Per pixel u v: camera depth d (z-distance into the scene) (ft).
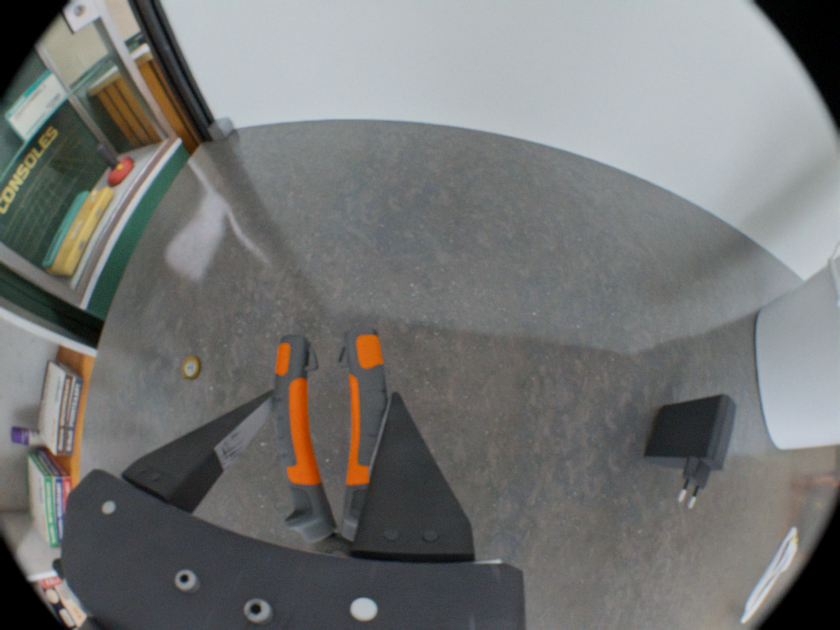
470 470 0.669
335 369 0.756
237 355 0.762
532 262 0.877
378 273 0.855
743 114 0.474
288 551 0.177
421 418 0.716
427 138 1.083
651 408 0.710
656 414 0.702
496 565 0.169
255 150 1.081
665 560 0.509
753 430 0.637
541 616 0.493
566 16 0.532
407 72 0.893
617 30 0.501
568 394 0.735
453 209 0.943
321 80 0.939
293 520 0.401
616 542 0.566
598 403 0.723
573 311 0.821
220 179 1.022
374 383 0.502
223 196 0.982
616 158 1.039
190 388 0.721
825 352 0.315
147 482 0.229
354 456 0.453
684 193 1.040
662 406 0.710
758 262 0.968
